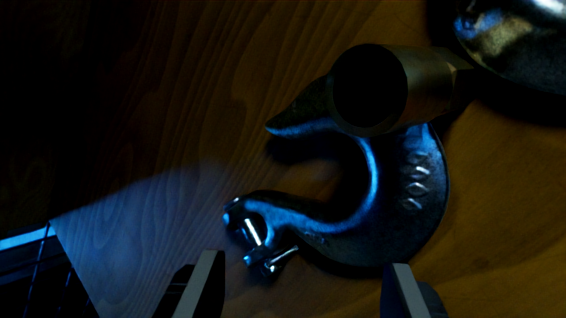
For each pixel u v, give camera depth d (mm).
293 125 181
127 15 284
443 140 156
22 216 425
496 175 146
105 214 359
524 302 147
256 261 205
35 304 1013
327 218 176
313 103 174
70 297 1057
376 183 157
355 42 173
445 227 161
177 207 284
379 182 156
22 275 949
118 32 295
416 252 171
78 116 362
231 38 221
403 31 159
